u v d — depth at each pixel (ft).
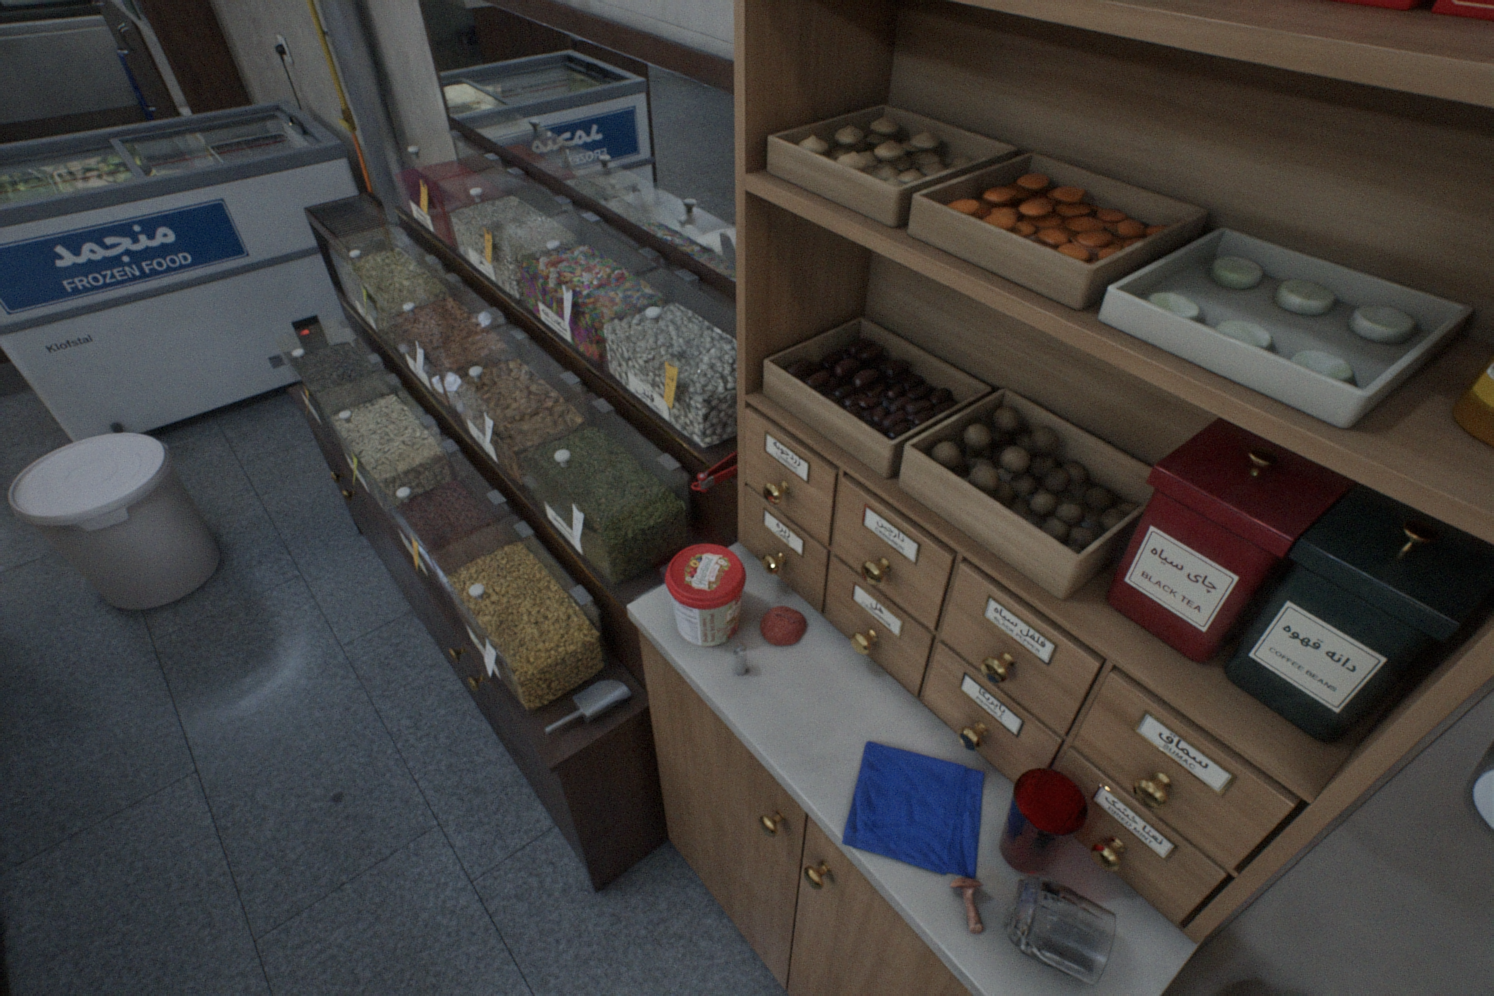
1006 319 3.243
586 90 4.931
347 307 7.116
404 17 6.798
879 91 3.167
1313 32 1.526
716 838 4.792
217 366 9.612
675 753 4.675
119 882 5.892
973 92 2.916
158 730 6.811
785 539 3.903
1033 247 2.229
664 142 4.528
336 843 6.094
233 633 7.571
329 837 6.128
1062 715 2.871
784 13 2.706
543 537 5.246
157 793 6.395
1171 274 2.299
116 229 8.326
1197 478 2.289
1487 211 1.986
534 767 5.381
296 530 8.596
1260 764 2.307
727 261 4.556
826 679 3.703
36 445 9.662
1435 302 2.069
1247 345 1.898
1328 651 2.194
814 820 3.293
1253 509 2.193
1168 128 2.457
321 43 8.335
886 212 2.594
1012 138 2.875
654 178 4.768
